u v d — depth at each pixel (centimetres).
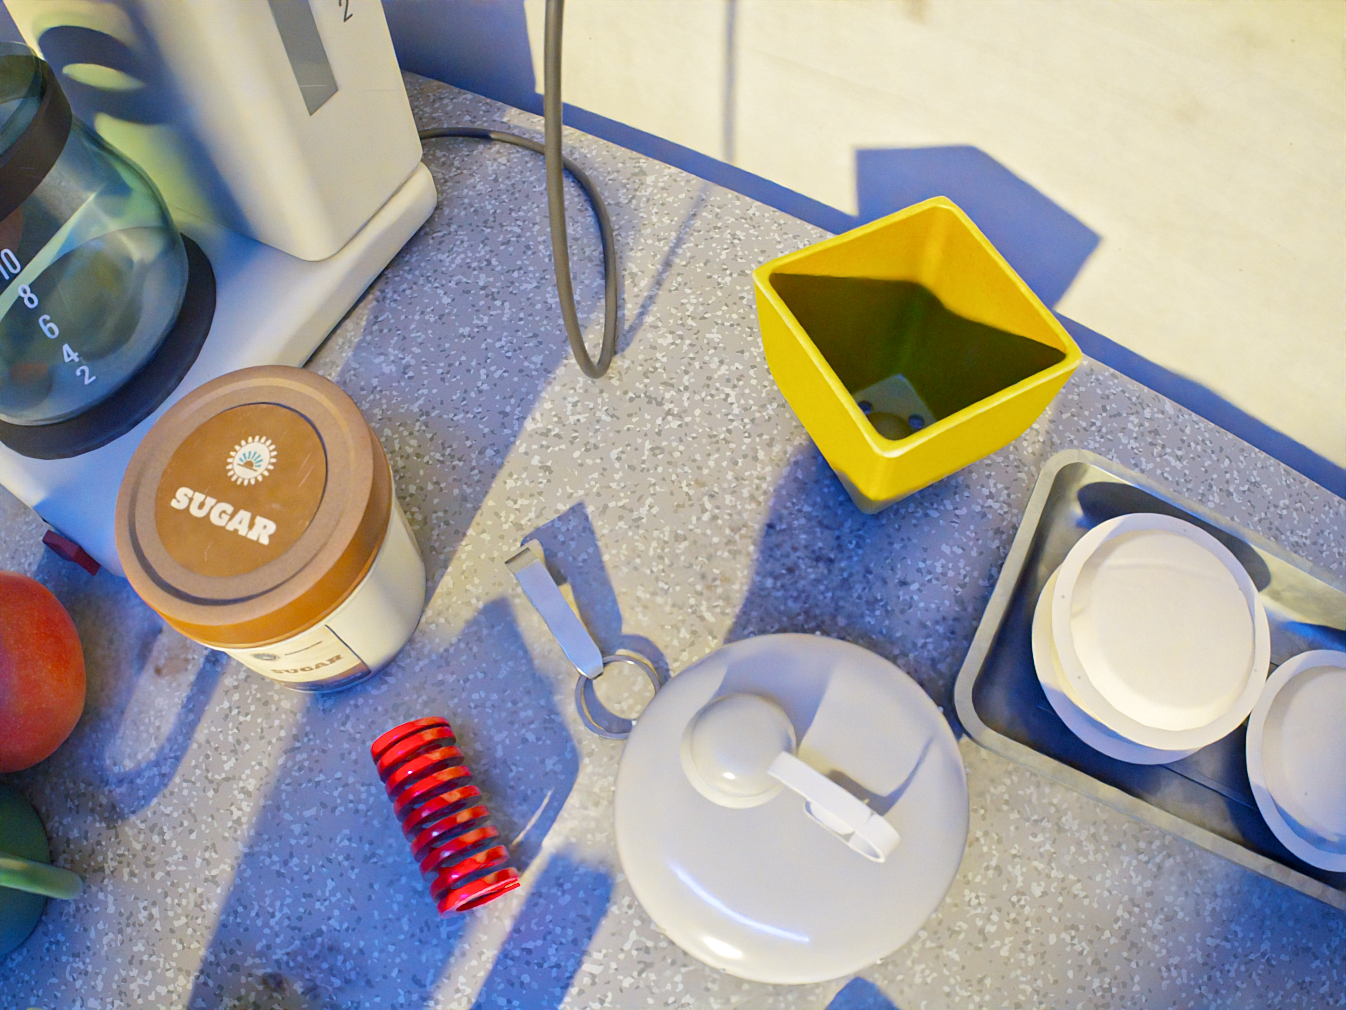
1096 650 31.4
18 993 29.9
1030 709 34.8
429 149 49.4
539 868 32.9
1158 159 34.9
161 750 34.8
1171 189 35.6
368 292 44.9
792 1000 30.6
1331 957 29.7
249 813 33.7
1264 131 30.8
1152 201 36.7
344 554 28.6
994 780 33.9
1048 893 31.9
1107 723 30.9
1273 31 27.4
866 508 35.0
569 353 42.8
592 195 46.6
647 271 44.9
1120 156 35.9
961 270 35.8
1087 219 39.6
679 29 43.7
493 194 47.6
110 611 37.5
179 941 31.3
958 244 35.2
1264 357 39.2
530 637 36.9
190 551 28.7
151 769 34.4
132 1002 30.1
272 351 39.4
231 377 31.6
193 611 27.6
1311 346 37.0
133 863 32.6
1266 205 33.2
